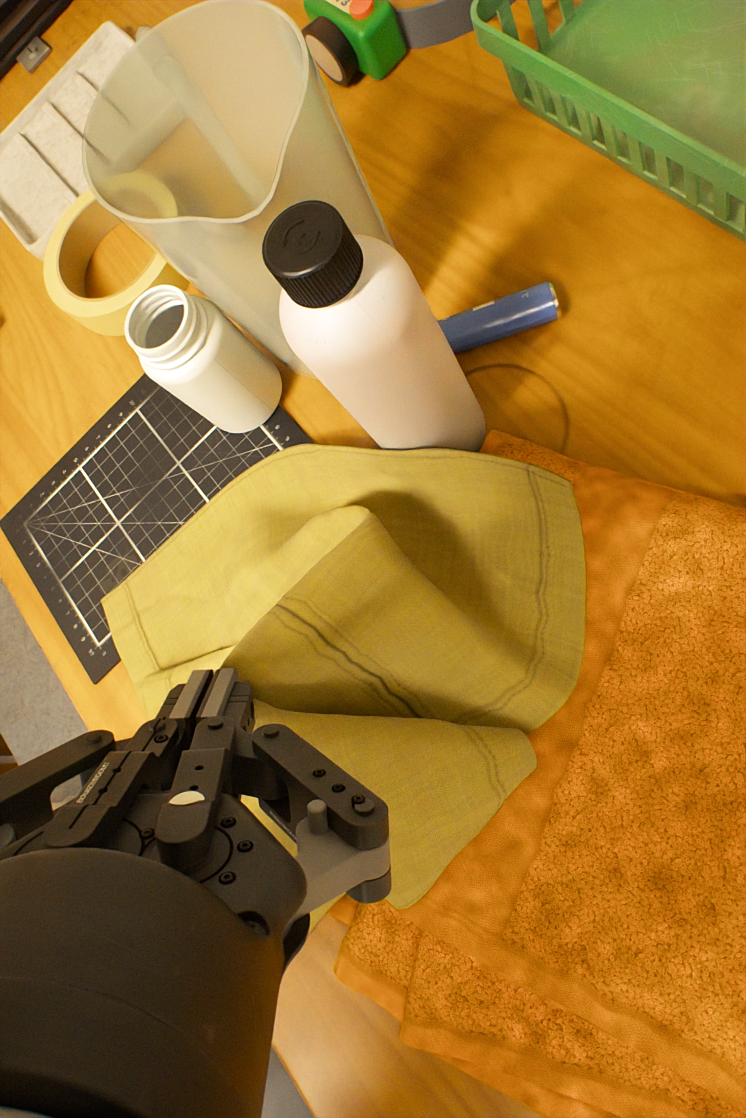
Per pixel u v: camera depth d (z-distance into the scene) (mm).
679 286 359
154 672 394
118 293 448
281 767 211
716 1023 260
